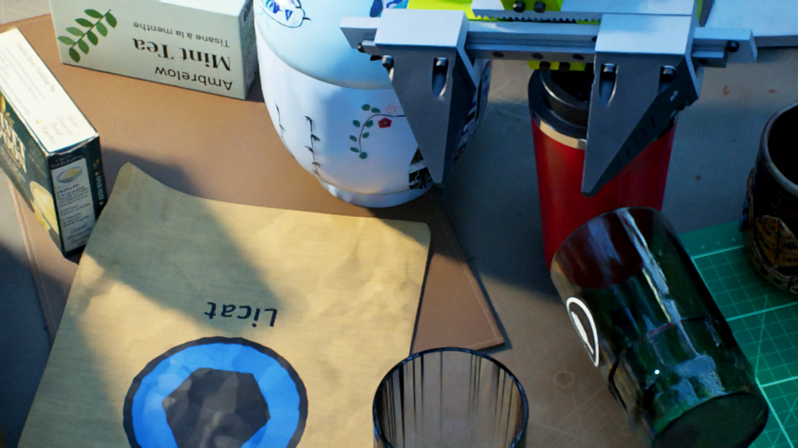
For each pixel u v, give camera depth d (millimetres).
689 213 1171
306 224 1160
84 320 1110
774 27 1262
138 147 1206
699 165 1198
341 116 1074
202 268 1138
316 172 1131
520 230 1162
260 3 1074
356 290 1126
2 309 1123
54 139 1089
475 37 922
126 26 1212
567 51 902
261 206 1172
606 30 882
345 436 1059
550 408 1074
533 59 915
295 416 1067
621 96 872
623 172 1044
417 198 1176
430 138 904
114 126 1219
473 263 1145
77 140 1091
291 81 1075
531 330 1111
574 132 1029
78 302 1116
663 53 867
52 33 1277
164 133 1214
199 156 1201
